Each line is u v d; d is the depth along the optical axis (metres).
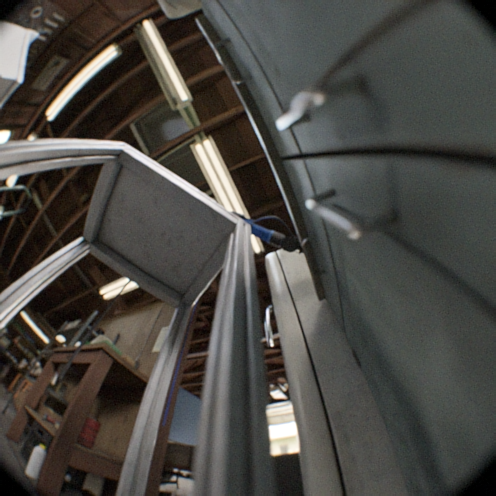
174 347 0.413
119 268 0.504
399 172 0.081
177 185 0.409
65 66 1.056
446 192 0.052
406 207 0.087
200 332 3.412
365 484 0.110
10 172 0.111
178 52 1.641
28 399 0.418
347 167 0.141
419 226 0.080
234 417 0.090
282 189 0.434
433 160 0.055
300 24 0.068
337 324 0.508
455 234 0.054
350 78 0.068
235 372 0.124
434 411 0.063
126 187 0.440
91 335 1.367
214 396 0.117
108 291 2.175
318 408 0.316
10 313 0.177
